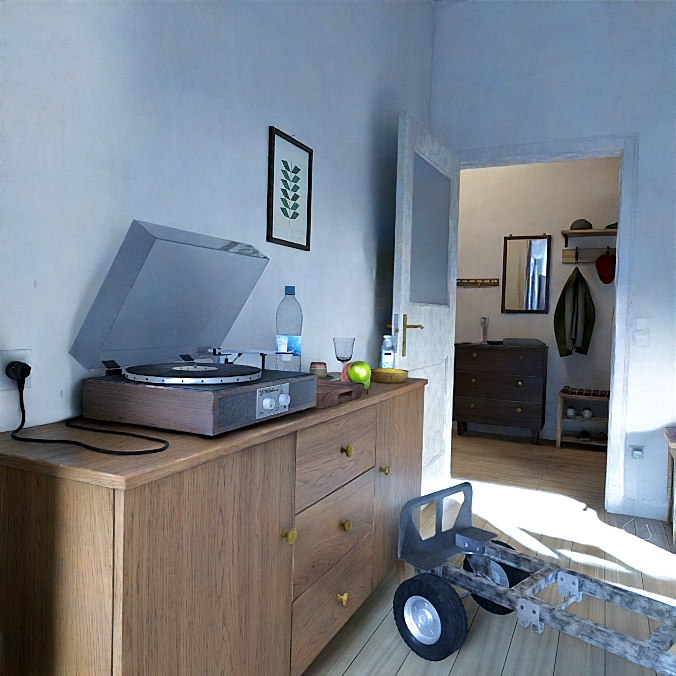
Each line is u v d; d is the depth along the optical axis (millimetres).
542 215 5206
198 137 1635
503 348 5052
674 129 3100
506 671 1763
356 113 2631
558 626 1587
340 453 1564
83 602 893
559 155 3378
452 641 1731
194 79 1609
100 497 872
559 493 3592
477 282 5459
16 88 1132
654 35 3131
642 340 3175
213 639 1071
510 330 5350
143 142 1444
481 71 3537
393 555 2012
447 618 1739
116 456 954
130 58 1394
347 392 1712
